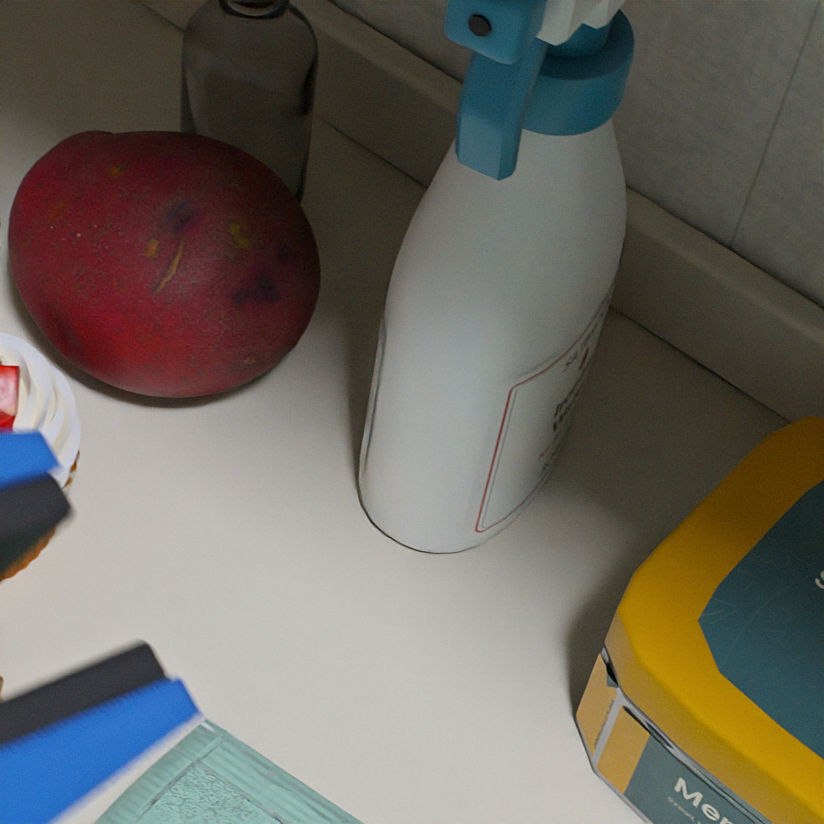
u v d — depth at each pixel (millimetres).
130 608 508
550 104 424
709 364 578
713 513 477
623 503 548
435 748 493
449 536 519
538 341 464
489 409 475
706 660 450
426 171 608
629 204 565
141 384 522
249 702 495
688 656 450
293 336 528
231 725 490
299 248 521
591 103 426
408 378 474
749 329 558
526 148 437
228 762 477
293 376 562
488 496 508
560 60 421
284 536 528
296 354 567
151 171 509
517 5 358
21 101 618
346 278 588
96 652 499
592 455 557
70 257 509
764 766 435
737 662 451
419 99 589
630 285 579
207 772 475
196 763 476
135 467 536
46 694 71
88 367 527
